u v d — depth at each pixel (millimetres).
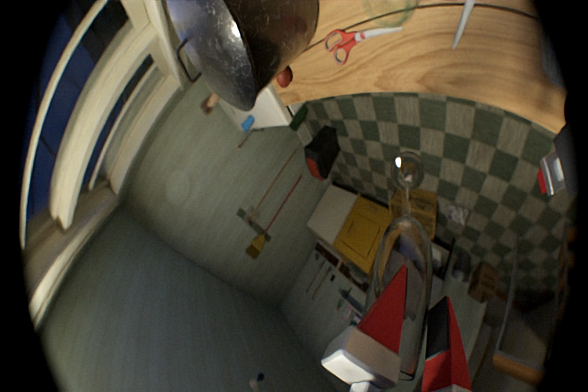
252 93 276
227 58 204
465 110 591
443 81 183
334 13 249
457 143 778
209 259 1895
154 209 1307
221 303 1655
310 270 3093
